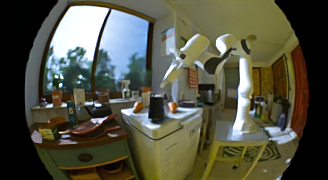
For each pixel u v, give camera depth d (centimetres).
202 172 73.2
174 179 49.3
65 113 35.6
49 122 16.5
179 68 31.6
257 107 199.2
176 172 49.9
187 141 55.8
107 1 49.0
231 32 132.7
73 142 19.8
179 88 96.0
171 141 42.8
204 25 135.0
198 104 96.5
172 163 44.9
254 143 32.1
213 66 35.3
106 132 37.4
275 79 144.1
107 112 49.4
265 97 228.3
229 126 62.2
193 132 60.9
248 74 44.7
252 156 64.2
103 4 49.8
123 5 67.0
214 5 74.1
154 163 37.3
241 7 52.1
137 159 53.3
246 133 43.7
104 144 32.9
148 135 37.6
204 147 122.0
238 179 32.2
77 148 20.1
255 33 94.8
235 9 63.6
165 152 39.8
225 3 60.9
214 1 65.5
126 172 44.6
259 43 120.9
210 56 36.4
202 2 74.8
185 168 60.2
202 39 32.4
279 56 89.0
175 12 89.0
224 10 77.3
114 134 37.6
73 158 17.2
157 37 114.1
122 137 38.5
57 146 11.0
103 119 38.1
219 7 74.8
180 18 94.7
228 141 43.1
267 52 136.8
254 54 193.6
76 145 20.1
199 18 116.2
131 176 41.6
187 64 37.1
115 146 37.1
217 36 166.1
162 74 109.8
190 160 65.1
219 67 35.6
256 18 53.3
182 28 100.1
